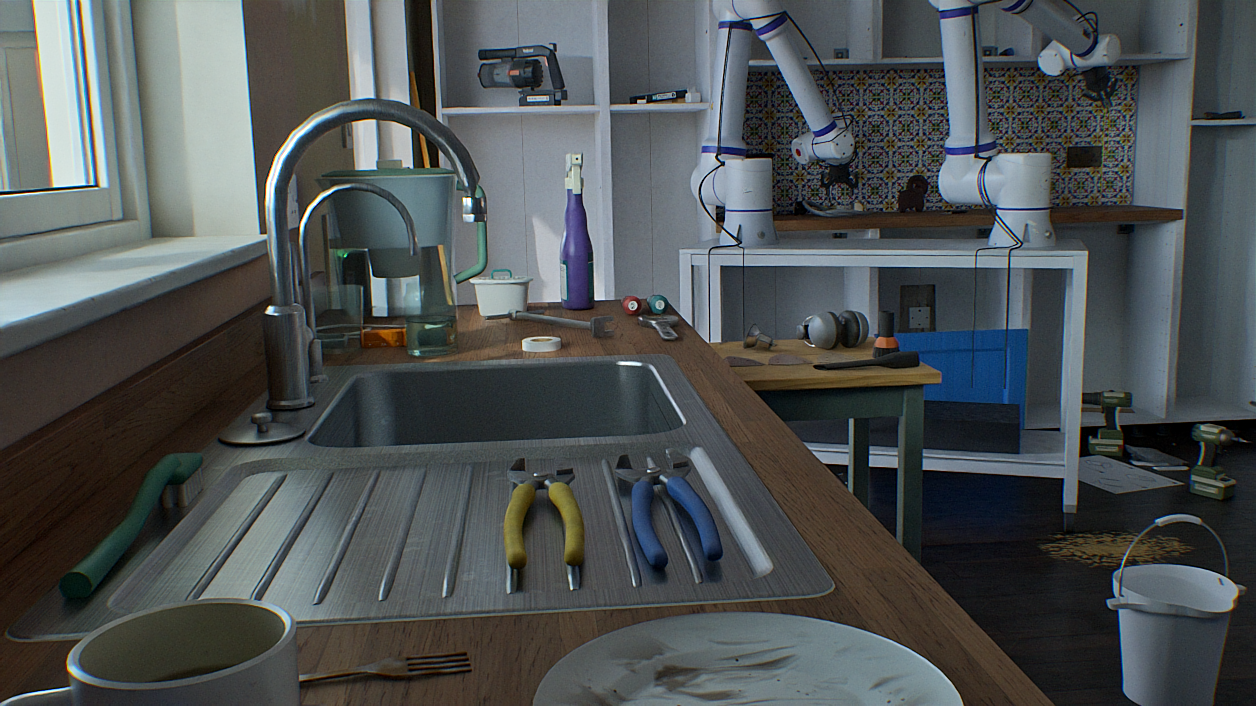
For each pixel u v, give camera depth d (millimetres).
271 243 1240
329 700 589
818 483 948
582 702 554
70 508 911
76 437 928
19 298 949
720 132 3951
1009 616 2941
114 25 1563
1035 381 4859
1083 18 3932
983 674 602
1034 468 3548
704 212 4418
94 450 965
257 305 1618
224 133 1647
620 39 4471
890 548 792
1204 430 3874
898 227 4323
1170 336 4507
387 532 870
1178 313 4494
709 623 634
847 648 603
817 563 760
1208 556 3329
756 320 4707
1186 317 4871
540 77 4276
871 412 2292
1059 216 4371
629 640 615
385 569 792
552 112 4290
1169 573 2571
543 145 4512
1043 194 3559
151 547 821
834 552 787
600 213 4348
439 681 608
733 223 3855
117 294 1005
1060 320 4823
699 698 572
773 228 3887
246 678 418
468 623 682
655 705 566
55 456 886
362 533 869
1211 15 4662
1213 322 4885
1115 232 4780
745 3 3838
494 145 4496
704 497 939
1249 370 4663
